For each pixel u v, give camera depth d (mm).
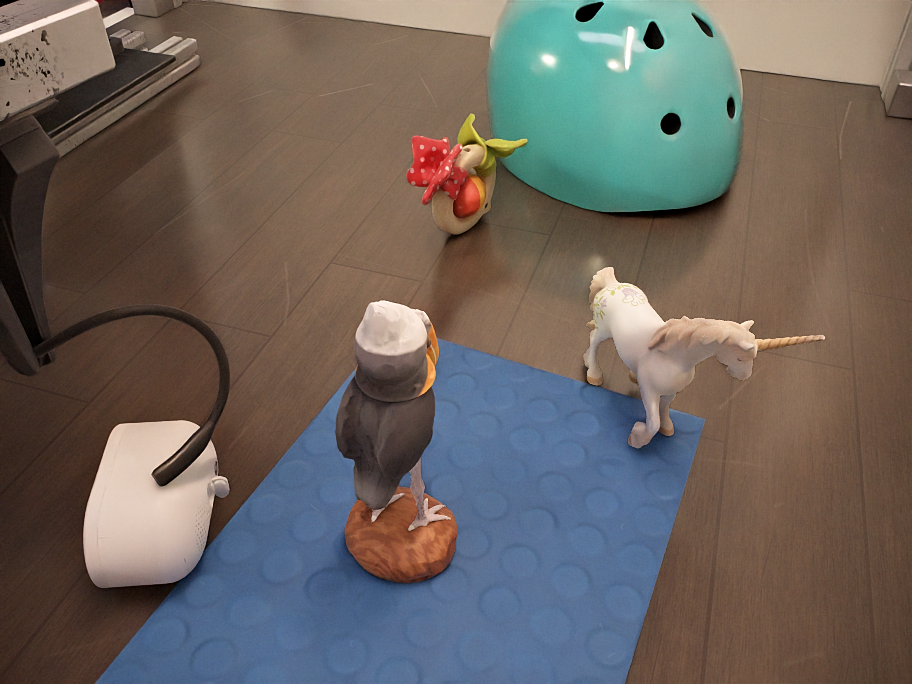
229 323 571
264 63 940
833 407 514
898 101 836
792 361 547
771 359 548
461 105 857
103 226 667
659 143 646
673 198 669
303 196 708
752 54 929
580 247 651
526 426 492
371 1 1034
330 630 387
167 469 388
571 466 468
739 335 405
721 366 542
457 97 873
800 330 573
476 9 998
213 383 524
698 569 420
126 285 605
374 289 604
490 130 762
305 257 636
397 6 1027
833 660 383
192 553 392
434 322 575
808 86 906
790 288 611
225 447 482
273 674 370
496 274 621
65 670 375
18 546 426
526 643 383
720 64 655
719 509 450
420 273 621
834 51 900
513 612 395
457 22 1015
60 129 727
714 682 374
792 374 537
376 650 379
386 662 375
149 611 398
